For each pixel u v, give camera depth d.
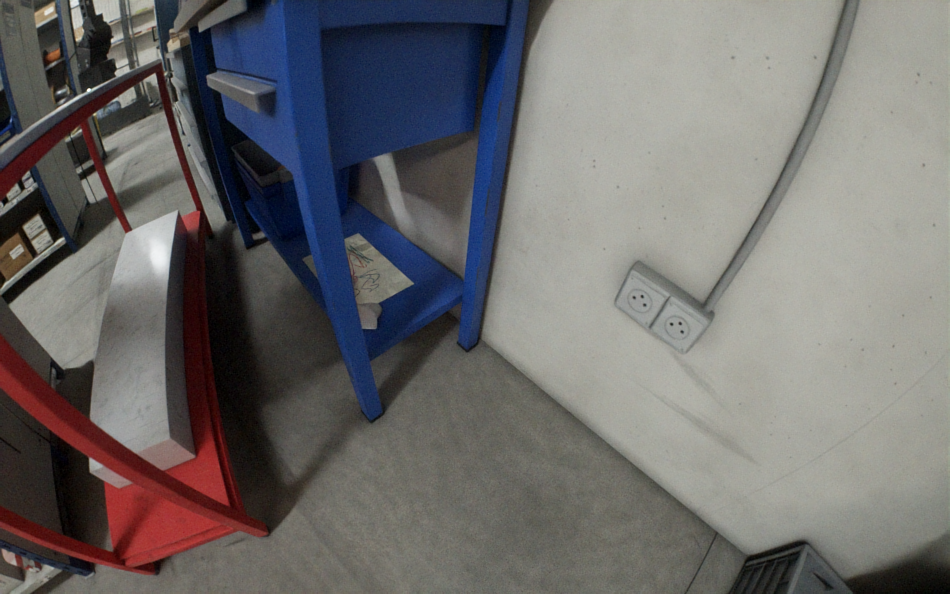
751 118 0.298
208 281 1.086
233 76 0.404
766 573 0.472
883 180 0.192
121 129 2.874
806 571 0.404
